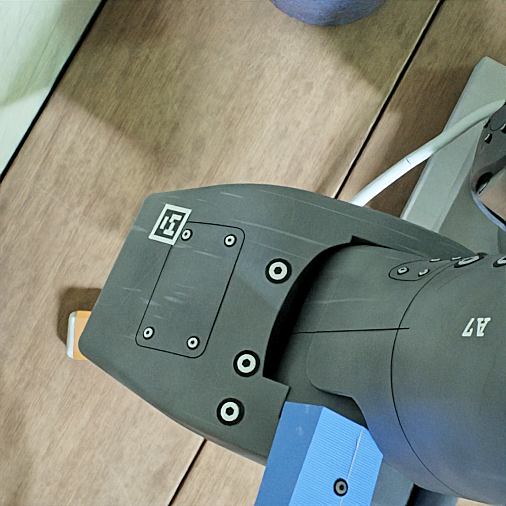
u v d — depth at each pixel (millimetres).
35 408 495
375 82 516
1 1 396
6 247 503
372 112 515
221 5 519
